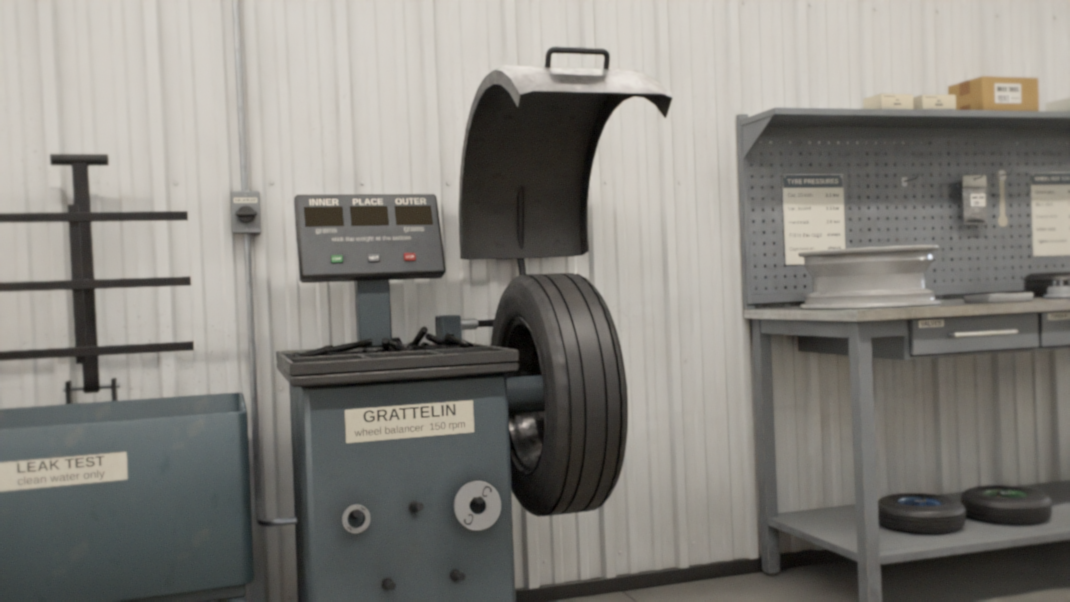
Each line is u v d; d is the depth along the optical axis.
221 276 2.821
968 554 3.460
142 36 2.755
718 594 3.109
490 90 2.716
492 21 3.064
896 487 3.518
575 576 3.149
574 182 3.050
